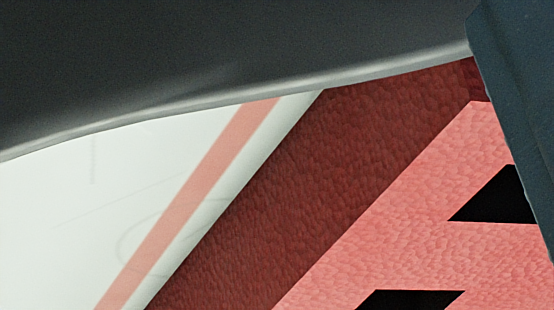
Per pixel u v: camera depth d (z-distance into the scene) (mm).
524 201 431
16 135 256
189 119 424
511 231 429
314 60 235
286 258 438
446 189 400
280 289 440
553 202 128
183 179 452
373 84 401
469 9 227
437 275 445
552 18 143
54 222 460
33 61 252
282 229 440
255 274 454
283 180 441
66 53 250
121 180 446
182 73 243
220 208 472
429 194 400
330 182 418
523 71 141
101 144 426
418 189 397
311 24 234
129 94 247
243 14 237
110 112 249
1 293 493
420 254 431
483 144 382
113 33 246
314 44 234
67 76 250
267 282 447
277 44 236
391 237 418
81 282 497
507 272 453
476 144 382
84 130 253
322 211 421
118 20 245
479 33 152
